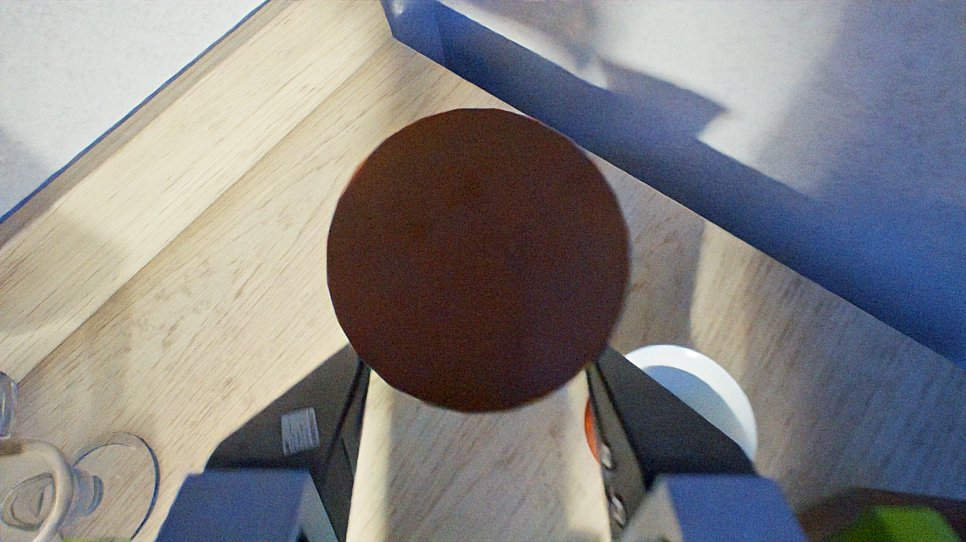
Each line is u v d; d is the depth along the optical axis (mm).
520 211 109
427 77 383
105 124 288
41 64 248
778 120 298
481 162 109
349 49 374
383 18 384
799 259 386
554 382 107
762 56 273
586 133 448
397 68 390
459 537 255
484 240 108
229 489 83
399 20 429
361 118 374
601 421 130
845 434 253
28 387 316
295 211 347
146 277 339
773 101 290
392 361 104
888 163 272
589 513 252
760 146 324
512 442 270
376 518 263
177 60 300
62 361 321
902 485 242
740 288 290
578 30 353
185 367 309
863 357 267
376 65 394
